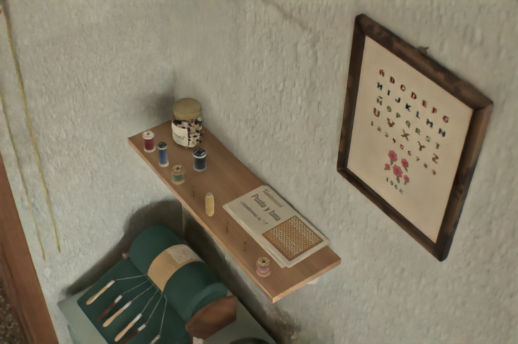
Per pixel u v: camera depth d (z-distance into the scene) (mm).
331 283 1550
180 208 2103
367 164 1243
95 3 1524
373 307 1446
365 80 1154
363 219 1348
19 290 1875
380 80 1123
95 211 1898
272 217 1517
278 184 1565
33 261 1865
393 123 1140
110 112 1731
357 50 1128
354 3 1118
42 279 1925
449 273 1197
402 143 1142
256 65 1438
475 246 1115
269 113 1473
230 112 1612
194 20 1575
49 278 1940
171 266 1840
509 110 946
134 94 1744
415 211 1185
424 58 1023
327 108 1297
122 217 1976
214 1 1470
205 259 2121
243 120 1577
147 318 1854
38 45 1499
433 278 1240
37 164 1658
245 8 1384
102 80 1660
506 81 930
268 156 1551
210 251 2061
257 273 1434
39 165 1647
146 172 1930
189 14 1583
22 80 1525
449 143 1051
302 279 1430
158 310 1856
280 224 1504
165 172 1634
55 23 1493
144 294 1891
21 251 1798
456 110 1011
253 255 1470
